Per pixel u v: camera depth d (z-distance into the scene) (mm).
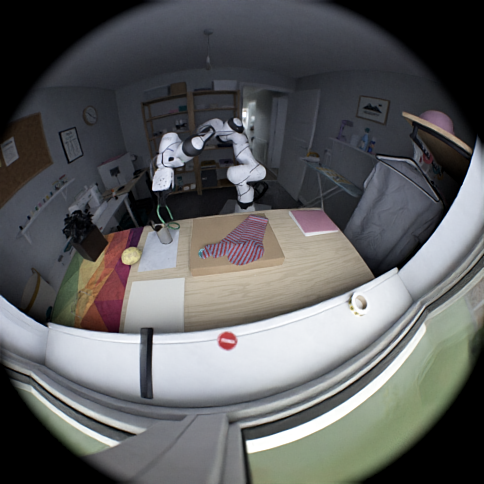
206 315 442
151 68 826
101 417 68
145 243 645
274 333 305
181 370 241
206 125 633
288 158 2525
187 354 267
